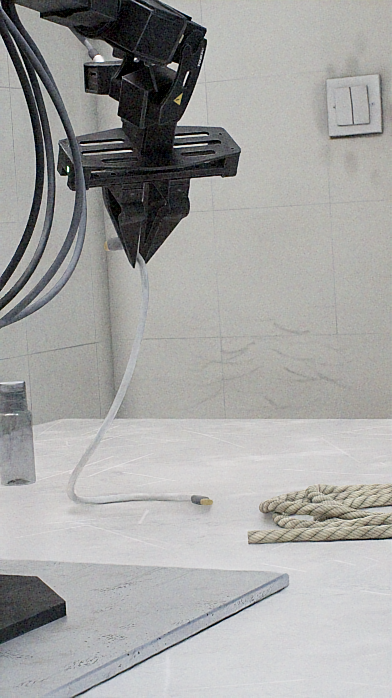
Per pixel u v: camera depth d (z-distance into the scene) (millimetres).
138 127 1362
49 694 882
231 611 1065
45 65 1218
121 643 976
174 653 984
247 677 923
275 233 2652
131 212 1408
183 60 1334
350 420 2018
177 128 1443
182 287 2737
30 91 1077
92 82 1459
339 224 2601
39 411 2612
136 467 1738
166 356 2763
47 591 1085
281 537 1291
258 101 2644
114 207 1445
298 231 2634
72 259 1174
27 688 893
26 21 2600
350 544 1272
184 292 2736
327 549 1258
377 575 1159
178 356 2752
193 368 2742
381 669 923
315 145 2607
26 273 1120
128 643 975
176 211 1425
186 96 1362
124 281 2786
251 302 2683
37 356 2610
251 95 2649
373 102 2547
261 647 985
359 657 951
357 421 2005
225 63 2664
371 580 1145
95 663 935
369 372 2602
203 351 2730
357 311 2601
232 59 2658
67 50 2703
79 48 2735
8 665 942
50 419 2639
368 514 1316
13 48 1071
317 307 2631
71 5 1218
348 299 2606
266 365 2681
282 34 2615
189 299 2733
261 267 2669
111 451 1872
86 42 1503
